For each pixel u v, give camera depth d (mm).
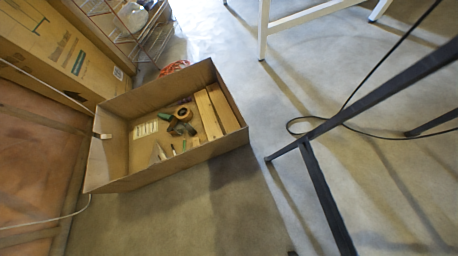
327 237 502
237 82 935
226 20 1328
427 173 525
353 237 488
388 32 865
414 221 475
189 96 921
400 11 924
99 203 743
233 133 531
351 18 990
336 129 665
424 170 531
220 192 644
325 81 798
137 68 1211
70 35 761
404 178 532
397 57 773
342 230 299
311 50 929
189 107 915
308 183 589
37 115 729
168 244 593
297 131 700
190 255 560
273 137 711
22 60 569
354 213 516
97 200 753
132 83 1173
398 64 753
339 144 633
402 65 746
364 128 642
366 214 508
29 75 599
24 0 603
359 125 652
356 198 534
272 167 647
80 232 693
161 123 901
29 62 581
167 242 597
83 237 679
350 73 789
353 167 582
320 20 1049
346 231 269
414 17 877
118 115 891
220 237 566
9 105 645
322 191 354
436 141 564
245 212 588
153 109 953
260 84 887
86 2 916
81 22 832
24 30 565
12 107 652
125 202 716
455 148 542
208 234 580
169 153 788
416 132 543
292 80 849
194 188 676
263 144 705
